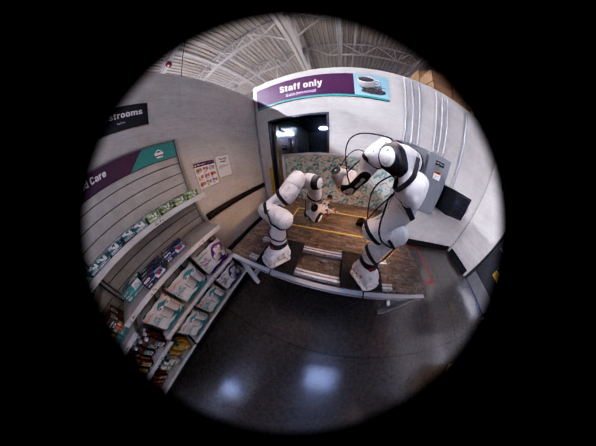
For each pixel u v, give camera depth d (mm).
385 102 524
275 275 686
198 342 464
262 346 632
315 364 468
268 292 1167
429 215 1004
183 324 426
